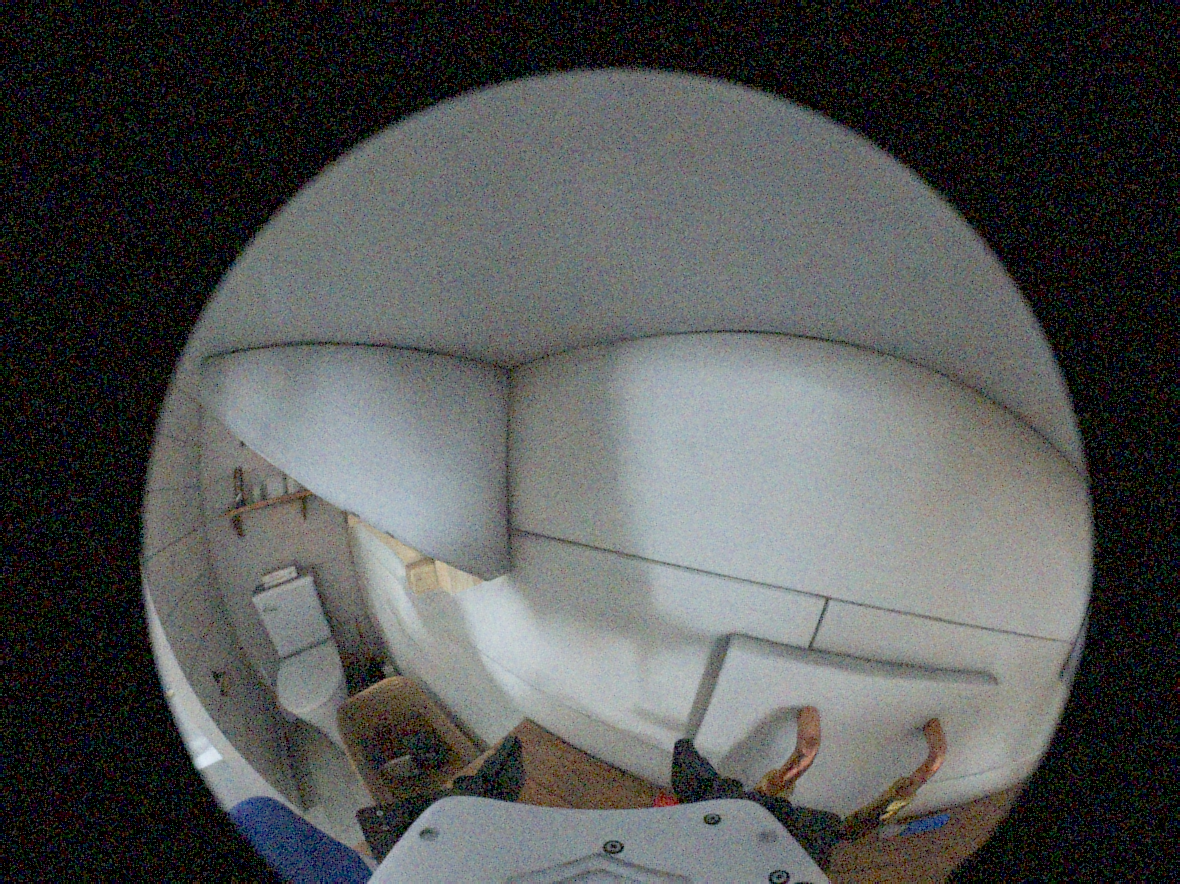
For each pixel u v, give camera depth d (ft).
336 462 0.316
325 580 3.105
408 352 0.376
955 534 0.241
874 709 0.330
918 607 0.308
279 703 1.577
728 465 0.462
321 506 2.907
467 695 1.494
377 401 0.359
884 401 0.279
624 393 0.522
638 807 0.692
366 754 1.345
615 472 0.578
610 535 0.621
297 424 0.217
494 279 0.233
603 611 0.686
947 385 0.179
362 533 2.328
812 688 0.403
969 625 0.226
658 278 0.253
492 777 0.235
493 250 0.171
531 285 0.265
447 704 1.963
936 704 0.235
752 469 0.443
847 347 0.284
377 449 0.392
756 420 0.416
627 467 0.561
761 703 0.464
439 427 0.511
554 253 0.198
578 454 0.612
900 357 0.221
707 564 0.527
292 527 2.392
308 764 1.268
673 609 0.588
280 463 0.205
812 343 0.318
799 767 0.315
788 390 0.371
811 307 0.226
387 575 1.894
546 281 0.260
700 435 0.473
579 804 0.694
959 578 0.242
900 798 0.177
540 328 0.414
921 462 0.265
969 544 0.219
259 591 1.593
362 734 1.490
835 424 0.345
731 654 0.477
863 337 0.233
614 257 0.212
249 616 1.469
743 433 0.434
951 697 0.210
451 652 1.385
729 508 0.481
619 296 0.308
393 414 0.401
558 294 0.298
